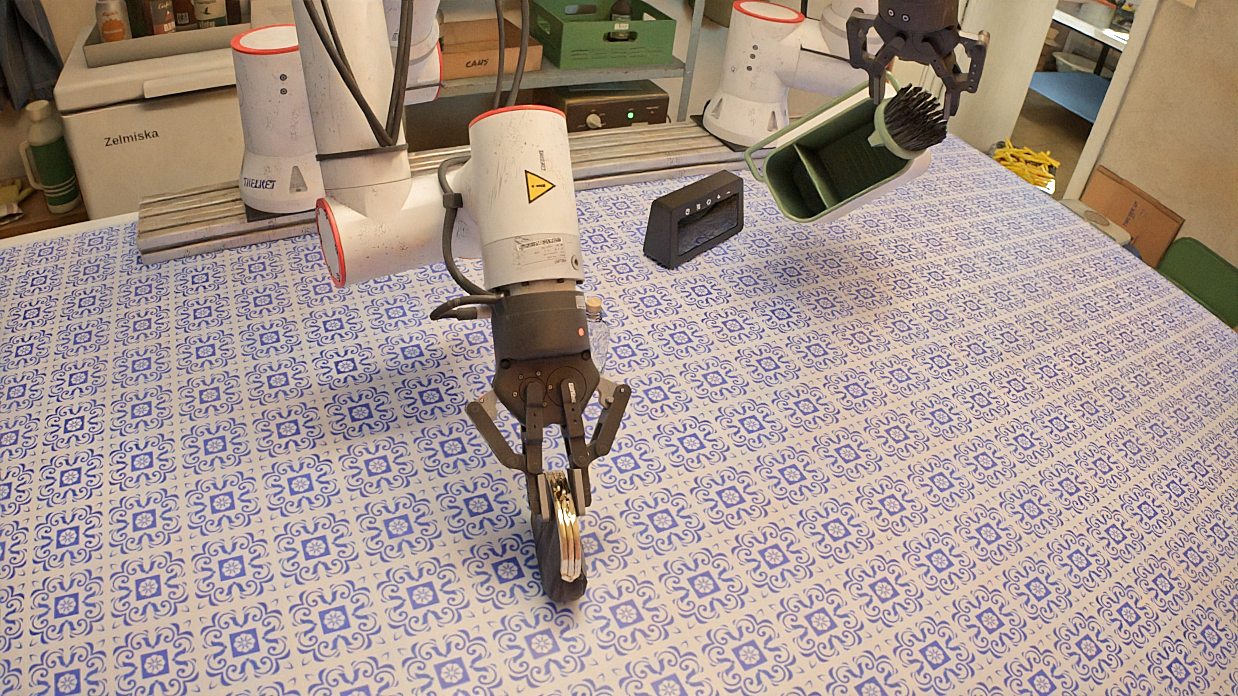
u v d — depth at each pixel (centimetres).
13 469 64.2
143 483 65.2
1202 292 204.8
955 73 67.2
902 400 82.5
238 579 58.8
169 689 50.4
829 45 109.8
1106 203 234.2
